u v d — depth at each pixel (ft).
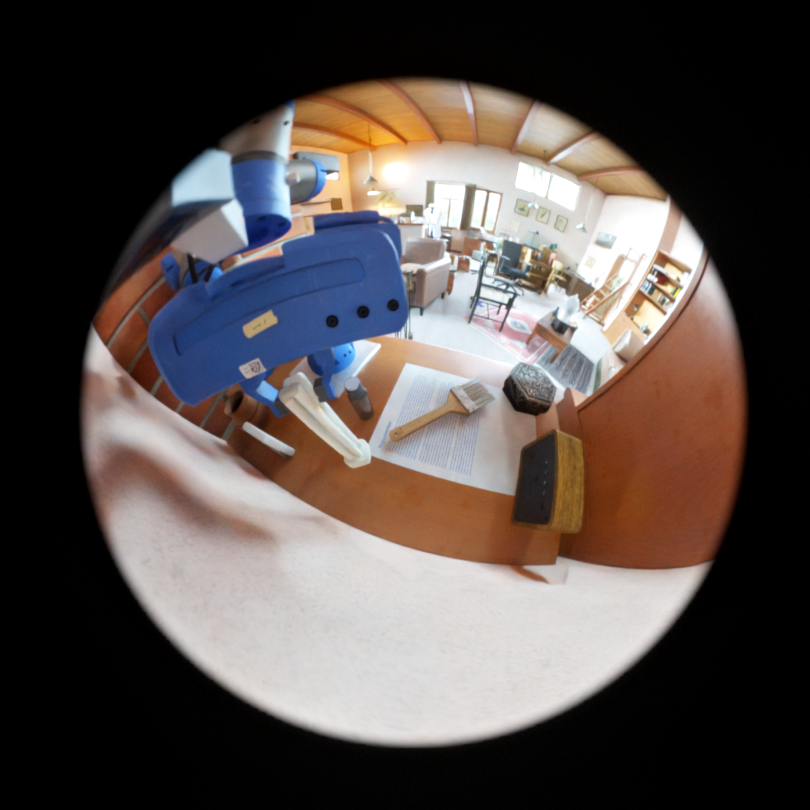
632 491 0.434
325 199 7.949
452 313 6.433
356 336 0.337
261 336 0.241
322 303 0.264
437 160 5.838
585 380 4.840
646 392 0.455
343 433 0.541
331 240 0.195
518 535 0.705
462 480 0.875
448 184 8.403
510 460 0.928
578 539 0.674
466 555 0.672
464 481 0.873
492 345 5.400
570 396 1.240
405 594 0.288
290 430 0.999
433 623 0.188
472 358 1.365
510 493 0.829
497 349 5.301
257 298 0.201
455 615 0.221
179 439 0.322
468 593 0.332
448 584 0.383
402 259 5.827
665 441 0.290
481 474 0.891
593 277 8.187
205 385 0.216
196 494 0.201
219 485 0.337
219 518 0.207
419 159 5.948
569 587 0.285
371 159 5.944
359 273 0.262
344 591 0.231
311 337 0.294
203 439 0.575
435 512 0.791
